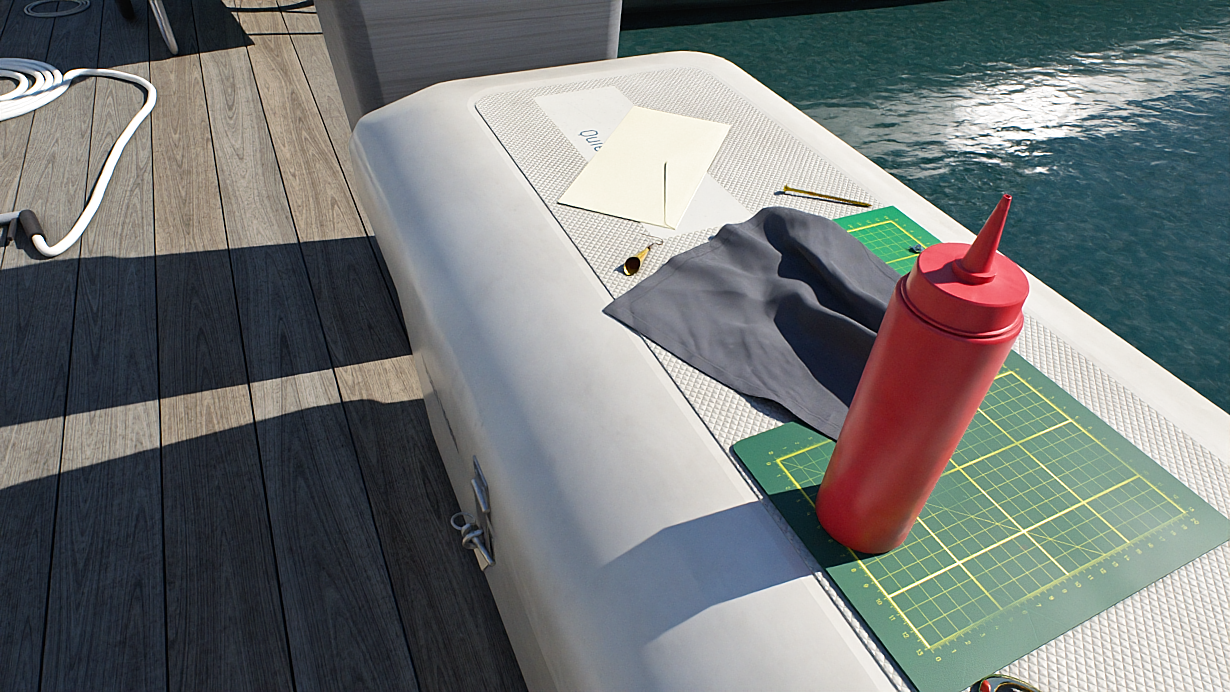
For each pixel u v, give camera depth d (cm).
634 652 40.4
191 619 101.3
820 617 38.1
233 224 171.0
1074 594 39.2
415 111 80.4
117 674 95.5
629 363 51.6
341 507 115.6
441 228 68.1
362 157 83.8
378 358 140.4
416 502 116.8
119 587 104.2
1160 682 36.1
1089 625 38.2
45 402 128.8
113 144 195.7
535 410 52.0
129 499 115.0
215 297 151.5
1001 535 41.8
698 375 50.6
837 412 48.1
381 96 104.8
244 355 141.3
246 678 95.8
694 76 88.1
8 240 162.8
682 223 64.4
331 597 104.5
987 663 36.2
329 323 147.2
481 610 104.0
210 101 216.6
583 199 66.4
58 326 143.2
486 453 53.9
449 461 104.7
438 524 114.0
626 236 62.6
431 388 96.5
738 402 48.9
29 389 130.9
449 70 106.3
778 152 74.9
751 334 53.0
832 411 48.1
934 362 30.9
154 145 196.3
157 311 149.3
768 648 37.3
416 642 100.2
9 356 136.7
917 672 35.8
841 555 40.4
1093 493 44.2
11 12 261.0
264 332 144.4
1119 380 52.2
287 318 147.7
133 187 180.7
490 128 76.2
